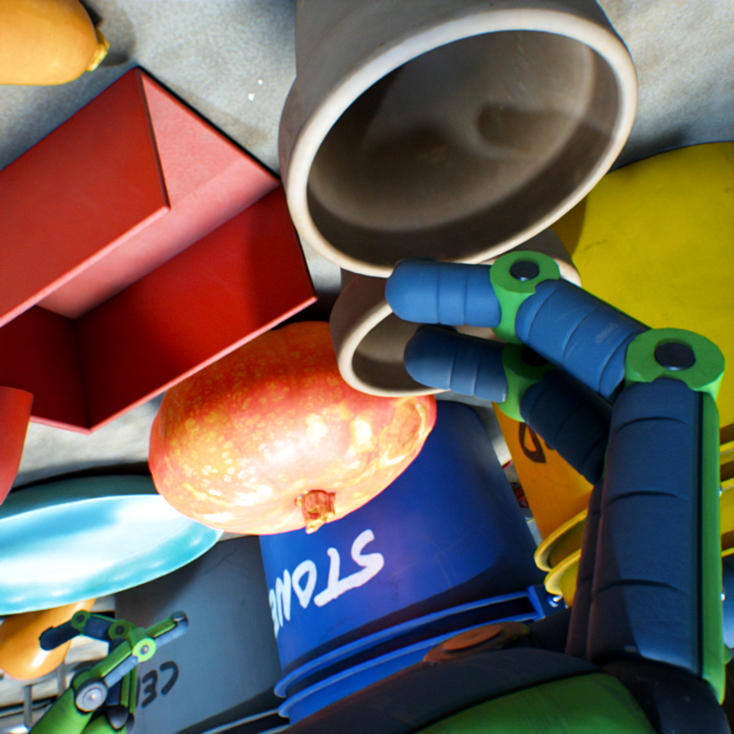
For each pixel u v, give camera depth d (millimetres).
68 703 554
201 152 340
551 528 444
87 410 395
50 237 295
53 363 391
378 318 315
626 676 103
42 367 384
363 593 566
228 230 380
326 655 557
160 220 370
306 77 224
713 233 413
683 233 416
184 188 356
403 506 591
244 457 434
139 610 804
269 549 645
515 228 294
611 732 93
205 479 444
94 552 718
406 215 300
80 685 557
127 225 275
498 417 505
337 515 519
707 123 435
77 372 402
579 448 159
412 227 301
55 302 402
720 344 385
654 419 132
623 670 104
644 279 412
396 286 170
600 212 437
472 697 92
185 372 368
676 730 98
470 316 168
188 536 734
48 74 260
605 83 250
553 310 155
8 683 1050
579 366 152
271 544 642
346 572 578
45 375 383
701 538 116
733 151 448
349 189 288
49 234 296
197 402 434
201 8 290
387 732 90
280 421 428
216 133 334
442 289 167
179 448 442
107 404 388
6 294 299
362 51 209
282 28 305
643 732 95
